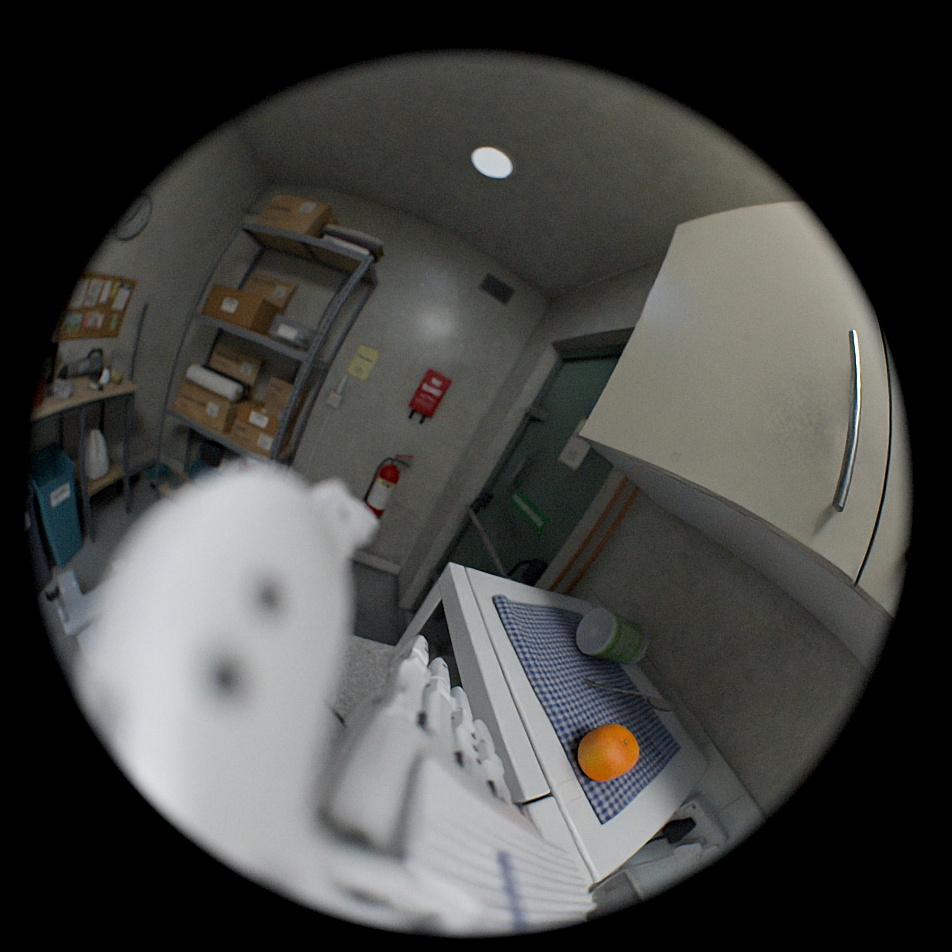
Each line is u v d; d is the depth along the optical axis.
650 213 0.486
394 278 1.371
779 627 0.189
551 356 1.436
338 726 0.288
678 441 0.239
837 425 0.064
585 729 0.202
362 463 1.804
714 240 0.185
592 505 0.720
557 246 1.027
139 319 0.521
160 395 1.092
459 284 1.477
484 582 0.422
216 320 0.847
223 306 0.851
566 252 1.042
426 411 1.736
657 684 0.339
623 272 0.931
